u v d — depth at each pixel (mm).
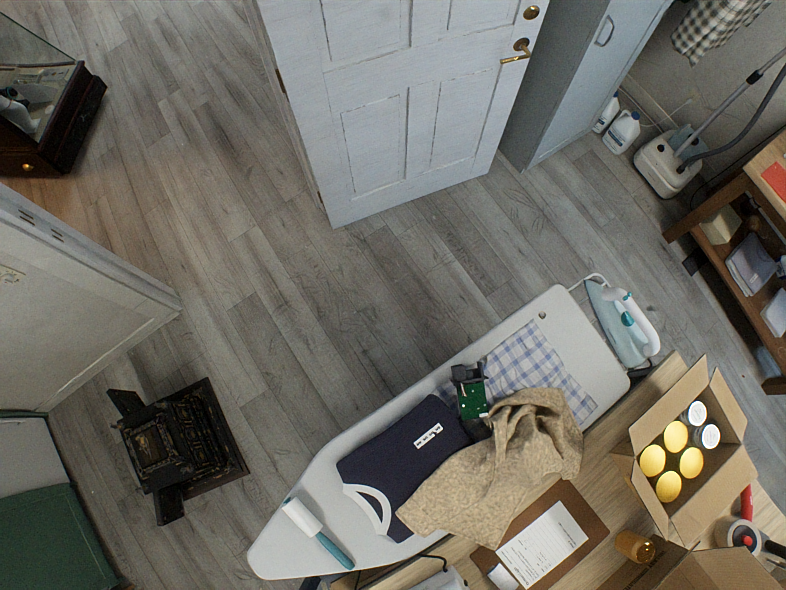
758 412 1852
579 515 966
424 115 1519
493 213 2165
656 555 856
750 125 1533
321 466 1019
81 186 2268
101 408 1916
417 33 1109
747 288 1775
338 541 967
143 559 1711
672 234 2046
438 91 1427
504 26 1190
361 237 2138
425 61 1238
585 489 987
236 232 2156
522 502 985
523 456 888
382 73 1224
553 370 1072
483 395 1022
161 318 1956
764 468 1771
